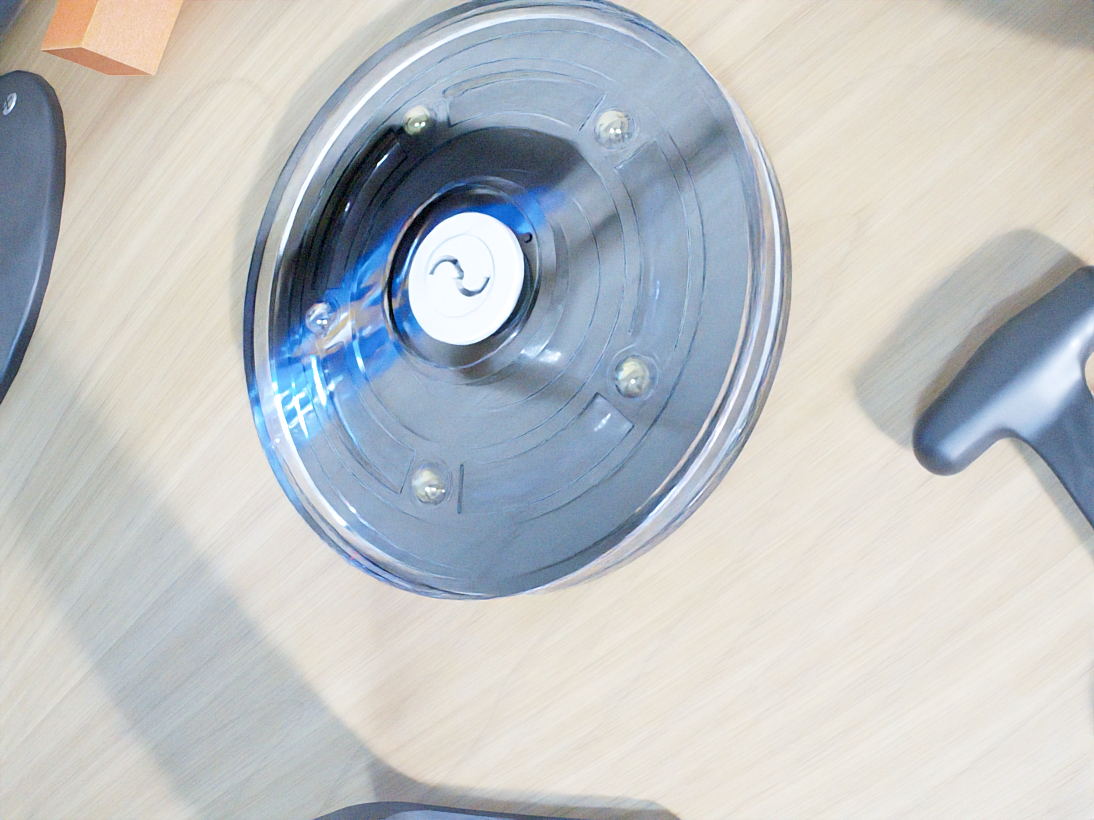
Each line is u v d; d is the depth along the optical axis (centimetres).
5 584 24.7
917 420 12.5
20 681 24.0
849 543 13.4
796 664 13.6
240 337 20.1
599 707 15.1
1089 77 12.1
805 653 13.6
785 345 14.2
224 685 19.4
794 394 14.1
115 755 21.4
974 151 13.0
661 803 14.4
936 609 12.7
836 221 14.0
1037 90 12.5
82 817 22.1
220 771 19.4
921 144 13.4
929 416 12.2
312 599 18.4
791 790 13.4
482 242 15.6
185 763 20.0
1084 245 12.0
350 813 15.9
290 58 20.4
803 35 14.5
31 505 24.1
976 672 12.3
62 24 21.9
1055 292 11.5
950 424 12.0
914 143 13.5
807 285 14.1
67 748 22.6
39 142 25.2
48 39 22.2
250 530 19.4
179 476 20.7
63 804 22.6
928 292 13.2
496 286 15.4
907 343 13.3
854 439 13.6
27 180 25.2
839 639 13.3
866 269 13.7
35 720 23.5
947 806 12.2
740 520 14.3
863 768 12.9
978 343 12.8
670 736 14.5
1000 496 12.4
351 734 17.6
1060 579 11.8
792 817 13.3
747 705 13.9
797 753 13.4
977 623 12.3
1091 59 12.0
